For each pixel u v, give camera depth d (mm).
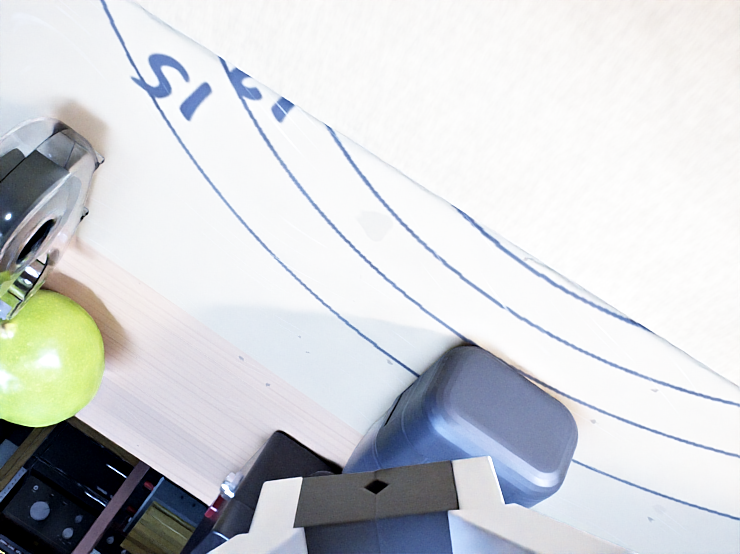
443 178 274
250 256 357
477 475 113
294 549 104
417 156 272
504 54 233
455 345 338
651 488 346
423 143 267
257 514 110
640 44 214
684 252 252
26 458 2701
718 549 354
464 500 107
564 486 372
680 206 242
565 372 320
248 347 409
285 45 264
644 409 315
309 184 310
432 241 303
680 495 341
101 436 2808
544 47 226
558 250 273
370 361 371
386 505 109
